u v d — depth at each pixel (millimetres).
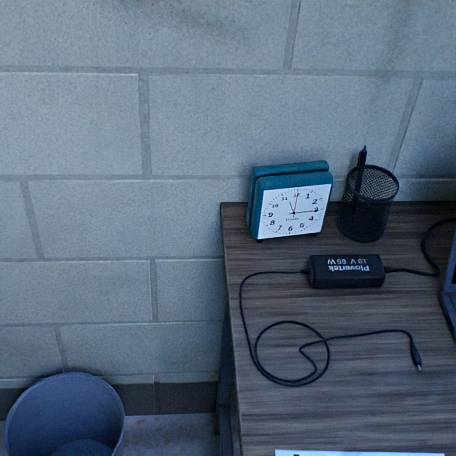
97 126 953
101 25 837
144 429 1577
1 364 1388
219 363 1450
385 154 1035
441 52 906
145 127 965
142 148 993
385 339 903
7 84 890
